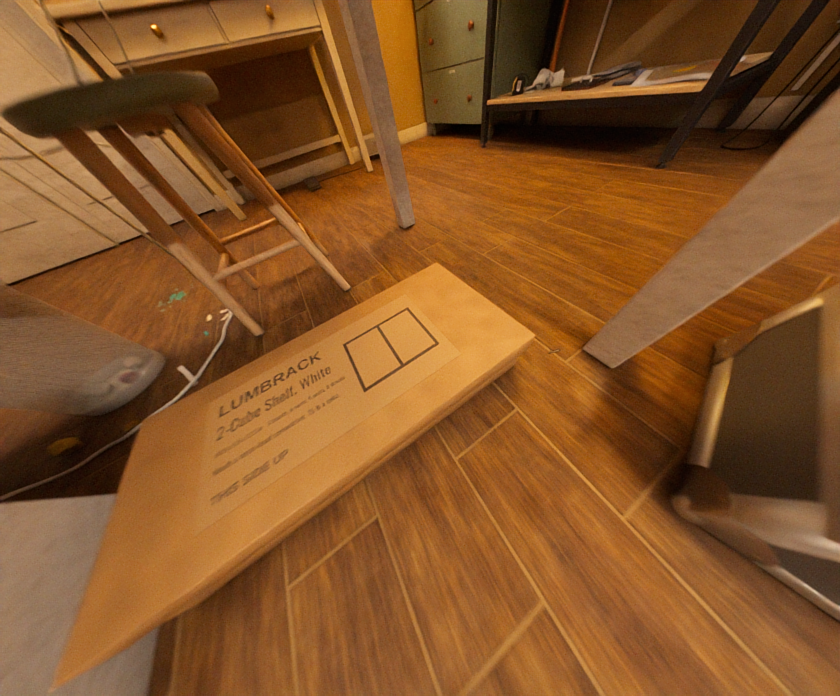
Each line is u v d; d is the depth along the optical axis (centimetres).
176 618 27.4
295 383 33.3
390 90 164.1
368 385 30.9
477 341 32.5
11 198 111.4
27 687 19.2
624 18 100.3
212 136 36.2
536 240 65.4
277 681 23.0
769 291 41.6
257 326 57.9
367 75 51.7
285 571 28.5
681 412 31.9
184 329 67.9
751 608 21.0
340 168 174.3
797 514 16.6
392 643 23.3
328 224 102.7
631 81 81.5
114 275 109.2
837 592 17.4
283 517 22.7
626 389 35.1
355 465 24.7
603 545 25.1
